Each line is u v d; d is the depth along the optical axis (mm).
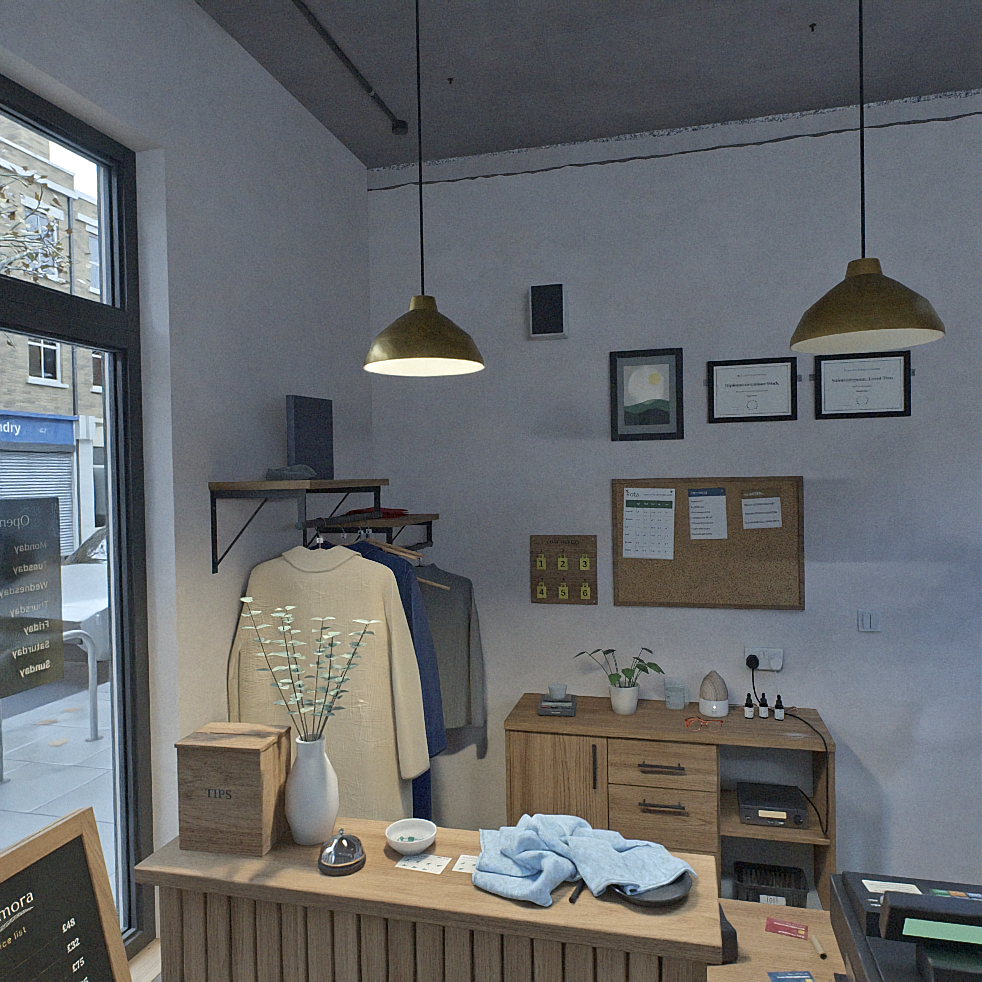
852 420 2937
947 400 2852
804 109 2960
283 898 1245
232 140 2399
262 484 2205
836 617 2966
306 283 2860
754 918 1663
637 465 3149
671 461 3114
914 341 1317
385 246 3415
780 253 2992
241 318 2434
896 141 2879
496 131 3099
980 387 2824
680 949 1084
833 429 2955
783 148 2981
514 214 3261
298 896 1238
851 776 2963
